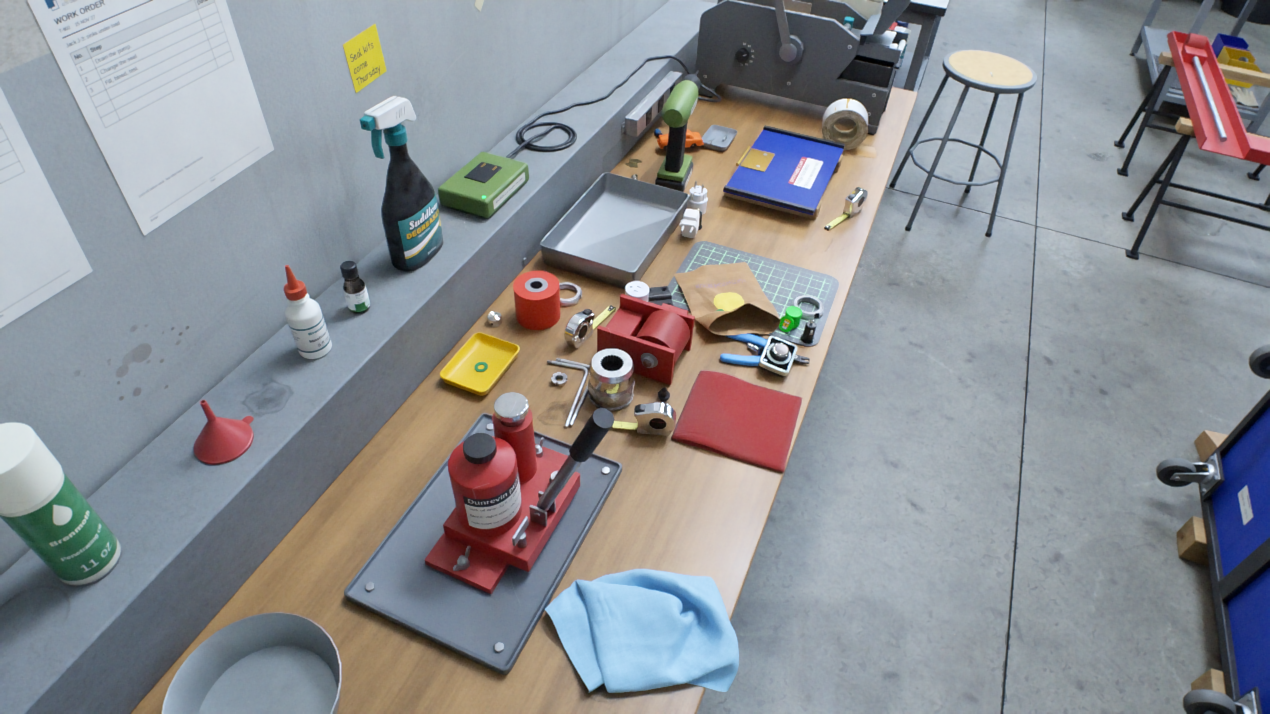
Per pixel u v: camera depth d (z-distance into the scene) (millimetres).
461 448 928
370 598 940
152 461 918
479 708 859
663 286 1411
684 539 1033
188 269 932
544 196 1435
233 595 943
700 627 936
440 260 1232
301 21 977
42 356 787
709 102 1998
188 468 913
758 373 1271
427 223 1187
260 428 964
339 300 1151
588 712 861
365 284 1181
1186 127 2864
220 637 856
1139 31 4711
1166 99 3932
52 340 793
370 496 1061
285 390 1013
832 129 1822
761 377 1264
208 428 911
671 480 1104
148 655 832
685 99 1539
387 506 1051
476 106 1428
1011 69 2861
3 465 668
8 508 688
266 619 875
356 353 1069
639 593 942
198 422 966
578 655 902
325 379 1031
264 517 954
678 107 1517
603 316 1354
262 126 971
